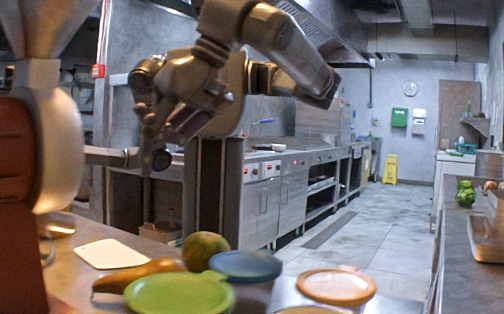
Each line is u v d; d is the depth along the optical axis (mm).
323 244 3412
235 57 1224
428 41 4692
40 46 355
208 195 1463
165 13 2746
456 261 619
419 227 3997
